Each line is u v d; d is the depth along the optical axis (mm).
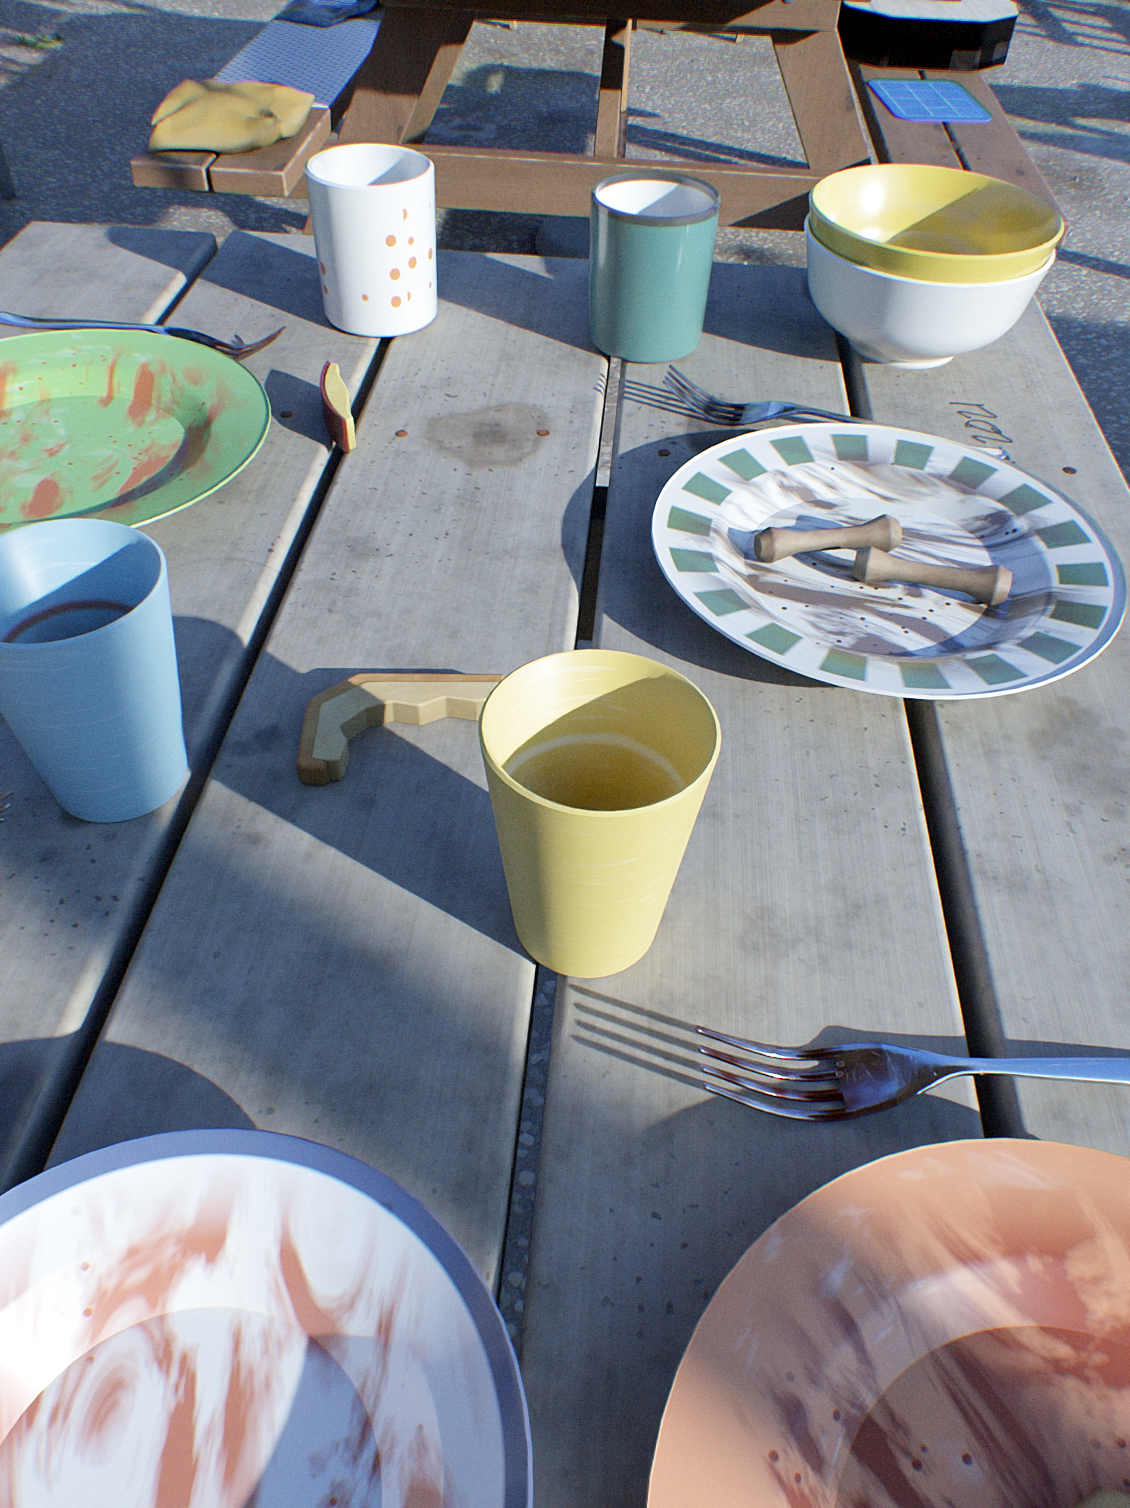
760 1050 369
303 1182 311
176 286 775
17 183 2878
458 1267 292
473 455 631
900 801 458
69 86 3438
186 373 652
